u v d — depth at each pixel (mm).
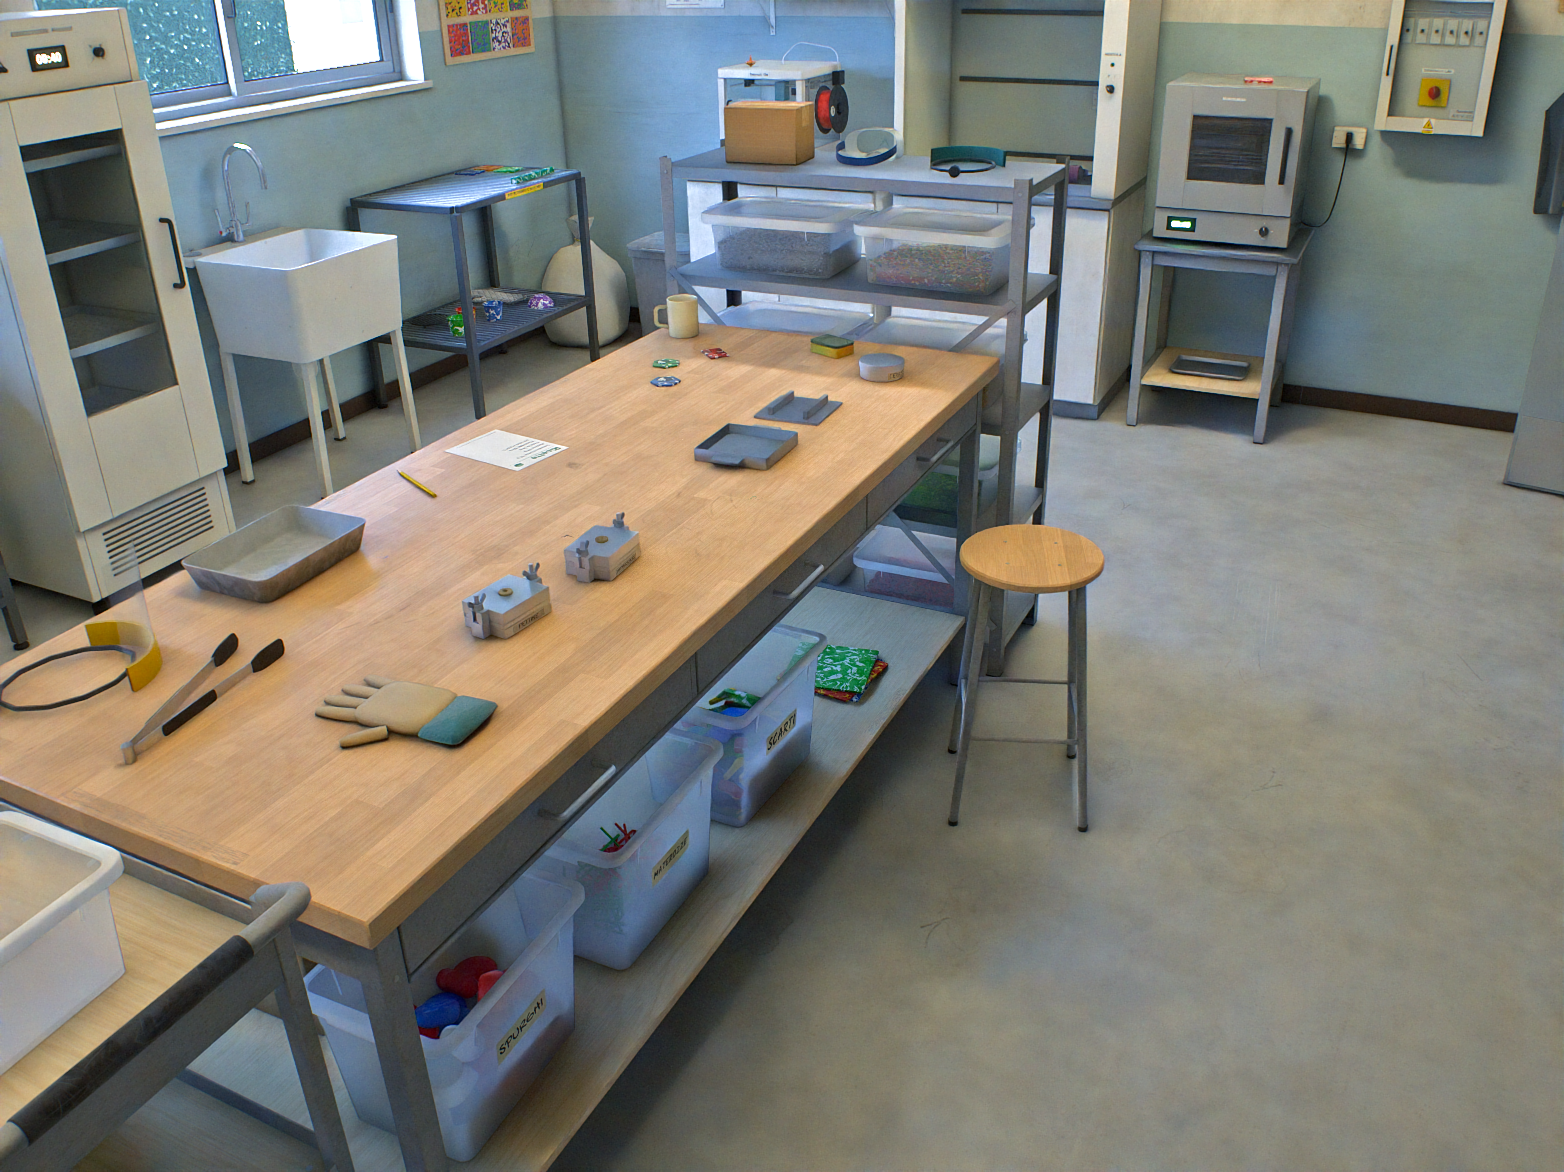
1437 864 2796
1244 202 4758
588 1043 2119
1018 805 3032
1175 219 4903
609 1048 2109
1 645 3825
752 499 2394
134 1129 1567
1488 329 5027
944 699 3453
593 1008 2189
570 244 6772
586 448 2648
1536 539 4247
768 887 2793
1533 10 4521
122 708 1788
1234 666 3567
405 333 5557
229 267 4465
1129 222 5213
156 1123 1575
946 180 3063
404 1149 1626
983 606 2757
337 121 5187
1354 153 4985
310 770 1647
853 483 2451
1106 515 4488
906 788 3102
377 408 5677
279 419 5216
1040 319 5199
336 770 1646
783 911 2724
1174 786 3081
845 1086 2304
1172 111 4738
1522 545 4208
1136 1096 2264
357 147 5312
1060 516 4488
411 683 1796
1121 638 3721
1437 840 2869
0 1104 1167
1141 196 5335
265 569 2167
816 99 5480
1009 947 2611
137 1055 1194
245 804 1583
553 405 2892
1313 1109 2223
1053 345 3421
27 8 3942
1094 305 5078
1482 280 4965
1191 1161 2138
